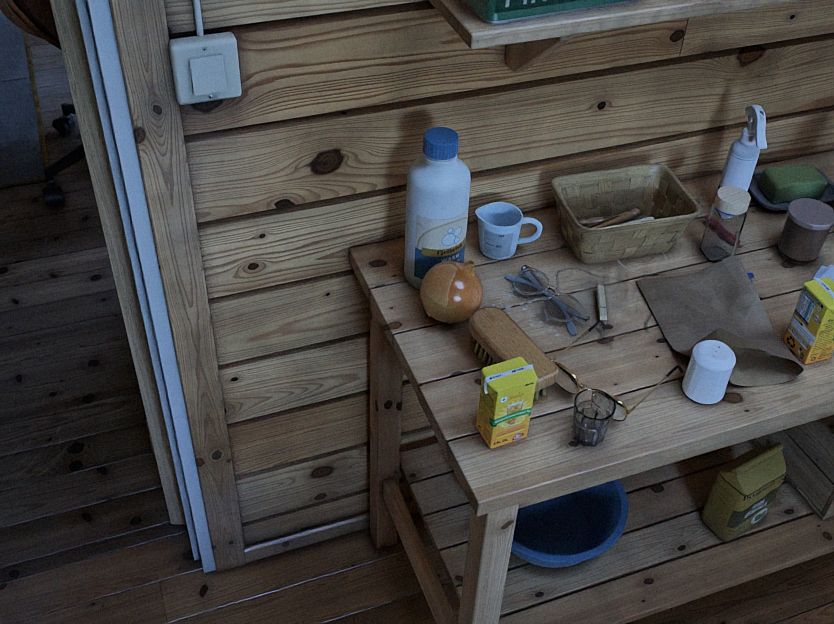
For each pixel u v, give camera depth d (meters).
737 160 1.472
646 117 1.499
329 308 1.522
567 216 1.414
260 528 1.828
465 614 1.370
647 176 1.506
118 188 1.281
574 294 1.390
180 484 1.708
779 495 1.737
